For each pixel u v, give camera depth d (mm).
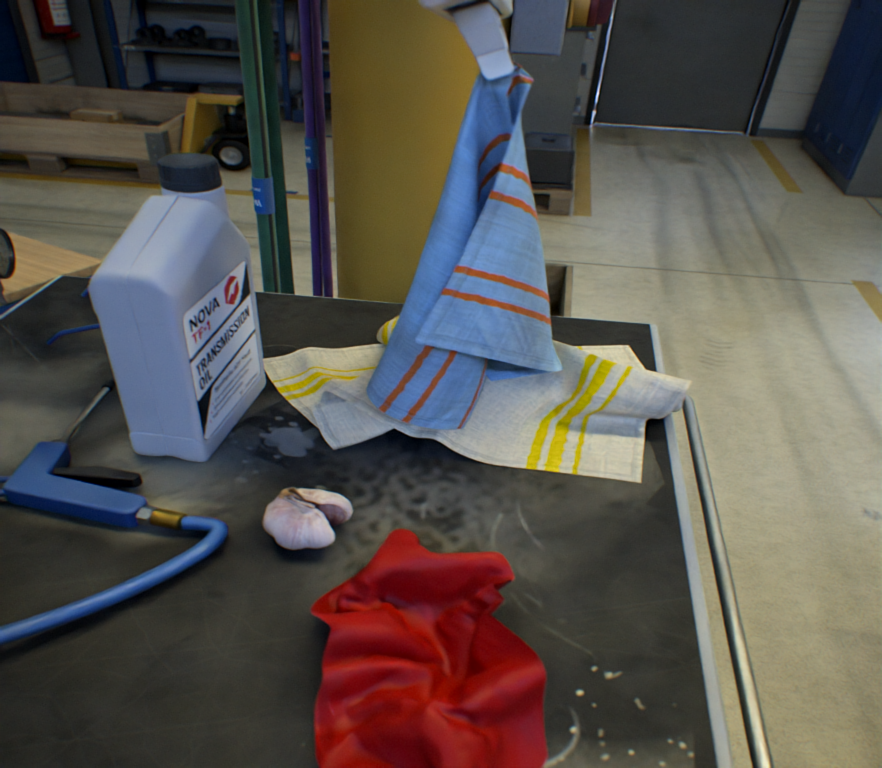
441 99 1041
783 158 5018
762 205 4176
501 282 570
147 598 527
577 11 1019
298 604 529
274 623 514
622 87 5428
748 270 3396
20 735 439
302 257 3310
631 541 596
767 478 2137
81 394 736
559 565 571
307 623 515
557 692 478
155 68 5635
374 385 630
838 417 2416
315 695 469
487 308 574
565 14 1008
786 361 2709
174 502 611
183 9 5350
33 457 622
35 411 708
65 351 802
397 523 602
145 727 446
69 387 745
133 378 598
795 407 2455
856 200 4321
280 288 1214
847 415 2428
